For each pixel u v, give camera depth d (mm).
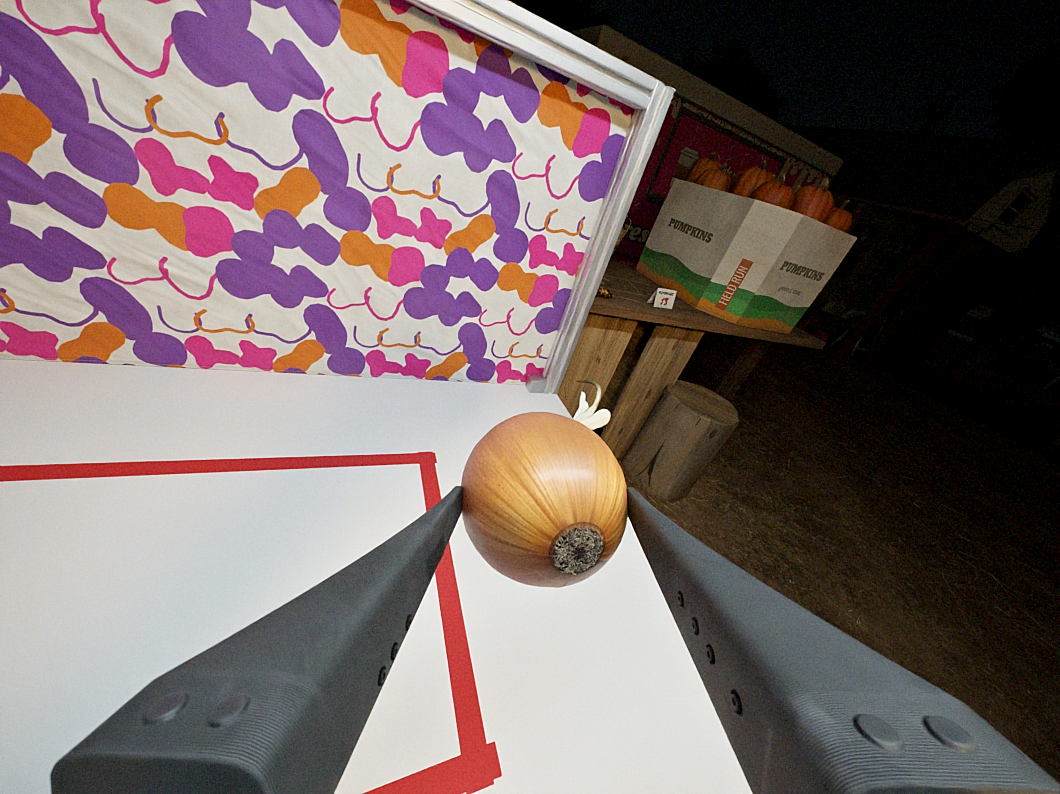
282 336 683
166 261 562
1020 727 1445
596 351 1565
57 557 388
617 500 143
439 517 124
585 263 782
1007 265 5685
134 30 425
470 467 157
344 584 83
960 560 2275
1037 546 2703
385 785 323
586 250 775
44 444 479
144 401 578
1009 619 1948
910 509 2619
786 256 1494
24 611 347
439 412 761
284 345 694
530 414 164
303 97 504
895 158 5223
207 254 573
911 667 1531
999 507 3079
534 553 132
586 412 218
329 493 539
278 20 456
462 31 517
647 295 1619
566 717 401
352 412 689
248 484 515
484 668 416
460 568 503
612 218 715
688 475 1846
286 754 50
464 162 612
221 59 460
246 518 476
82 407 538
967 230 4854
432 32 507
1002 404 6869
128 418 545
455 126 579
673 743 409
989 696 1523
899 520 2455
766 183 1461
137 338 610
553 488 133
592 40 3187
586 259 777
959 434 4461
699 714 440
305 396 688
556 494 132
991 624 1882
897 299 7358
